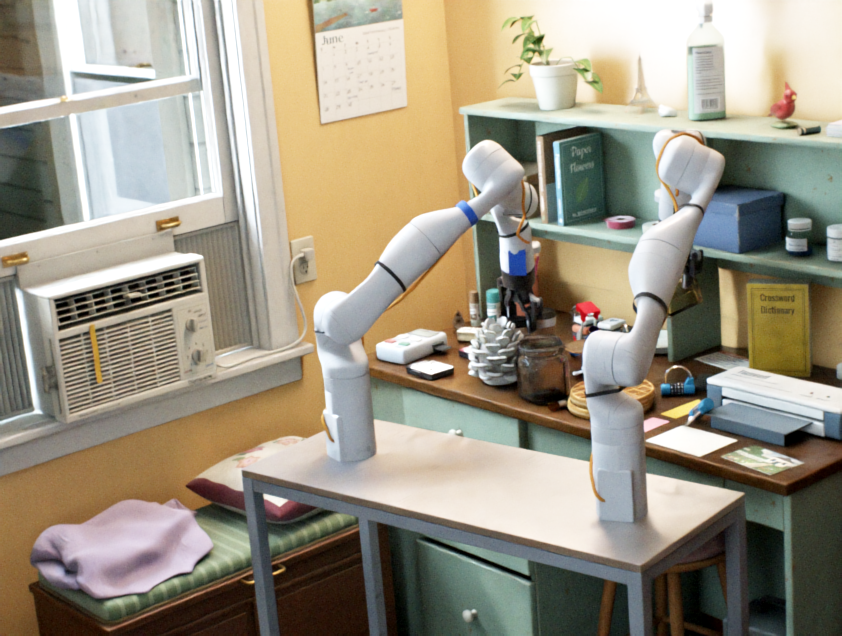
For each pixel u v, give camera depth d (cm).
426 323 443.2
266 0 393.5
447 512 298.1
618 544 278.6
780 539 376.8
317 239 414.7
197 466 401.4
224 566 358.2
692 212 293.9
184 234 396.4
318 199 412.9
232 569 359.5
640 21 379.8
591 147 389.4
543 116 381.3
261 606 335.6
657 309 284.7
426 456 326.7
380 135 422.7
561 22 399.0
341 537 377.0
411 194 432.6
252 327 411.8
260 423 411.9
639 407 285.1
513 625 369.5
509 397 356.0
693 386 347.1
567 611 370.7
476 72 426.4
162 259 385.0
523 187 345.1
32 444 369.2
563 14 397.9
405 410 381.1
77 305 364.4
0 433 365.2
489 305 406.4
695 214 293.9
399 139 427.1
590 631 377.0
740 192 356.9
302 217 410.5
